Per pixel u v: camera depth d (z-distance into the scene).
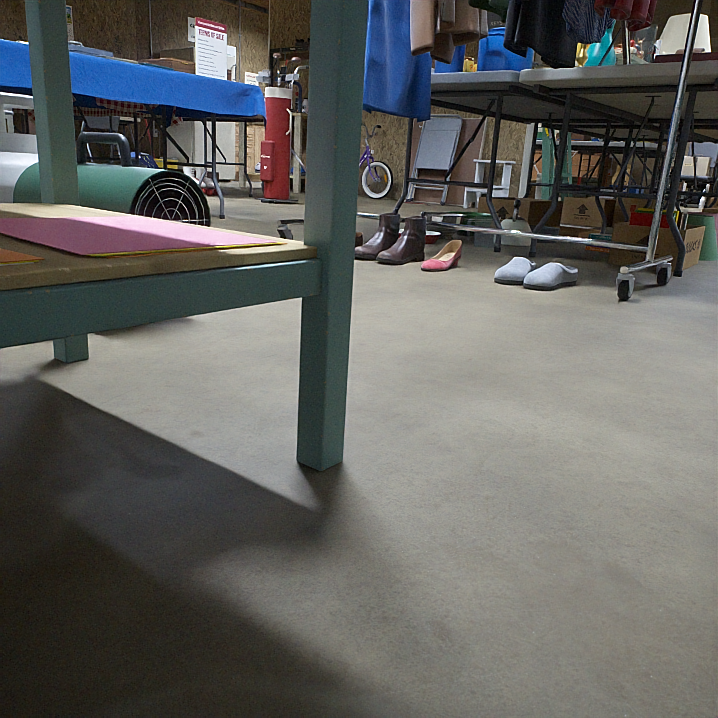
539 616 0.537
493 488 0.749
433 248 2.990
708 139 5.040
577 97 2.949
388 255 2.393
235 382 1.051
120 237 0.650
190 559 0.585
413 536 0.642
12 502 0.662
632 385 1.157
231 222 3.630
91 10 7.987
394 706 0.440
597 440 0.905
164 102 3.264
